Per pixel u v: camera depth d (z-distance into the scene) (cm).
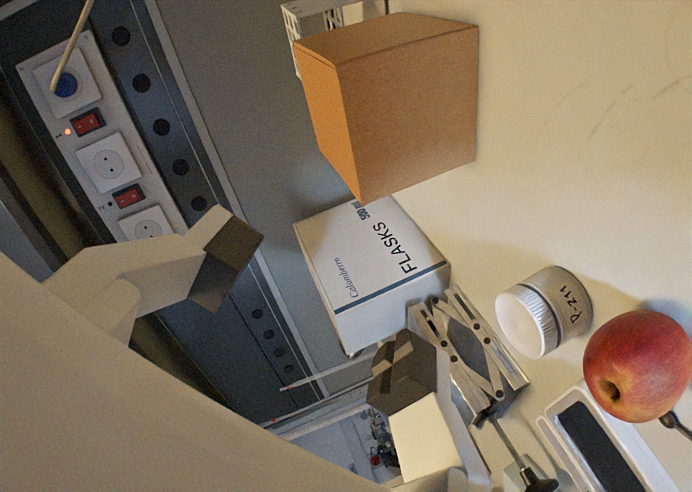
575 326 25.7
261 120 60.4
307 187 69.6
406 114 29.1
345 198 73.7
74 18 42.9
